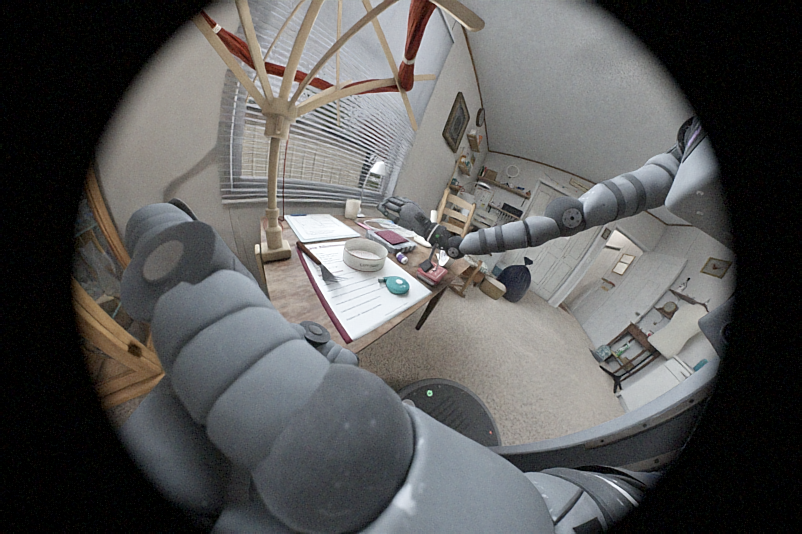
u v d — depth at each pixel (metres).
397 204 0.352
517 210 1.971
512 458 0.119
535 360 0.821
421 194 1.273
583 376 0.705
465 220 1.248
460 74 0.595
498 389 0.583
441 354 0.731
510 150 1.798
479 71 0.631
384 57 0.287
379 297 0.248
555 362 0.832
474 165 1.955
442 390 0.376
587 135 0.637
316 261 0.248
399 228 0.706
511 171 2.025
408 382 0.549
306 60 0.172
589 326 1.553
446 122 0.882
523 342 0.984
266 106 0.089
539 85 0.496
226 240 0.337
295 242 0.303
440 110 0.754
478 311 1.206
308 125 0.392
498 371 0.695
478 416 0.309
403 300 0.262
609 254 1.730
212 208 0.253
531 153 1.572
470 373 0.650
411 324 0.864
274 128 0.115
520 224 0.226
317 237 0.350
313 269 0.248
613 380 0.649
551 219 0.179
